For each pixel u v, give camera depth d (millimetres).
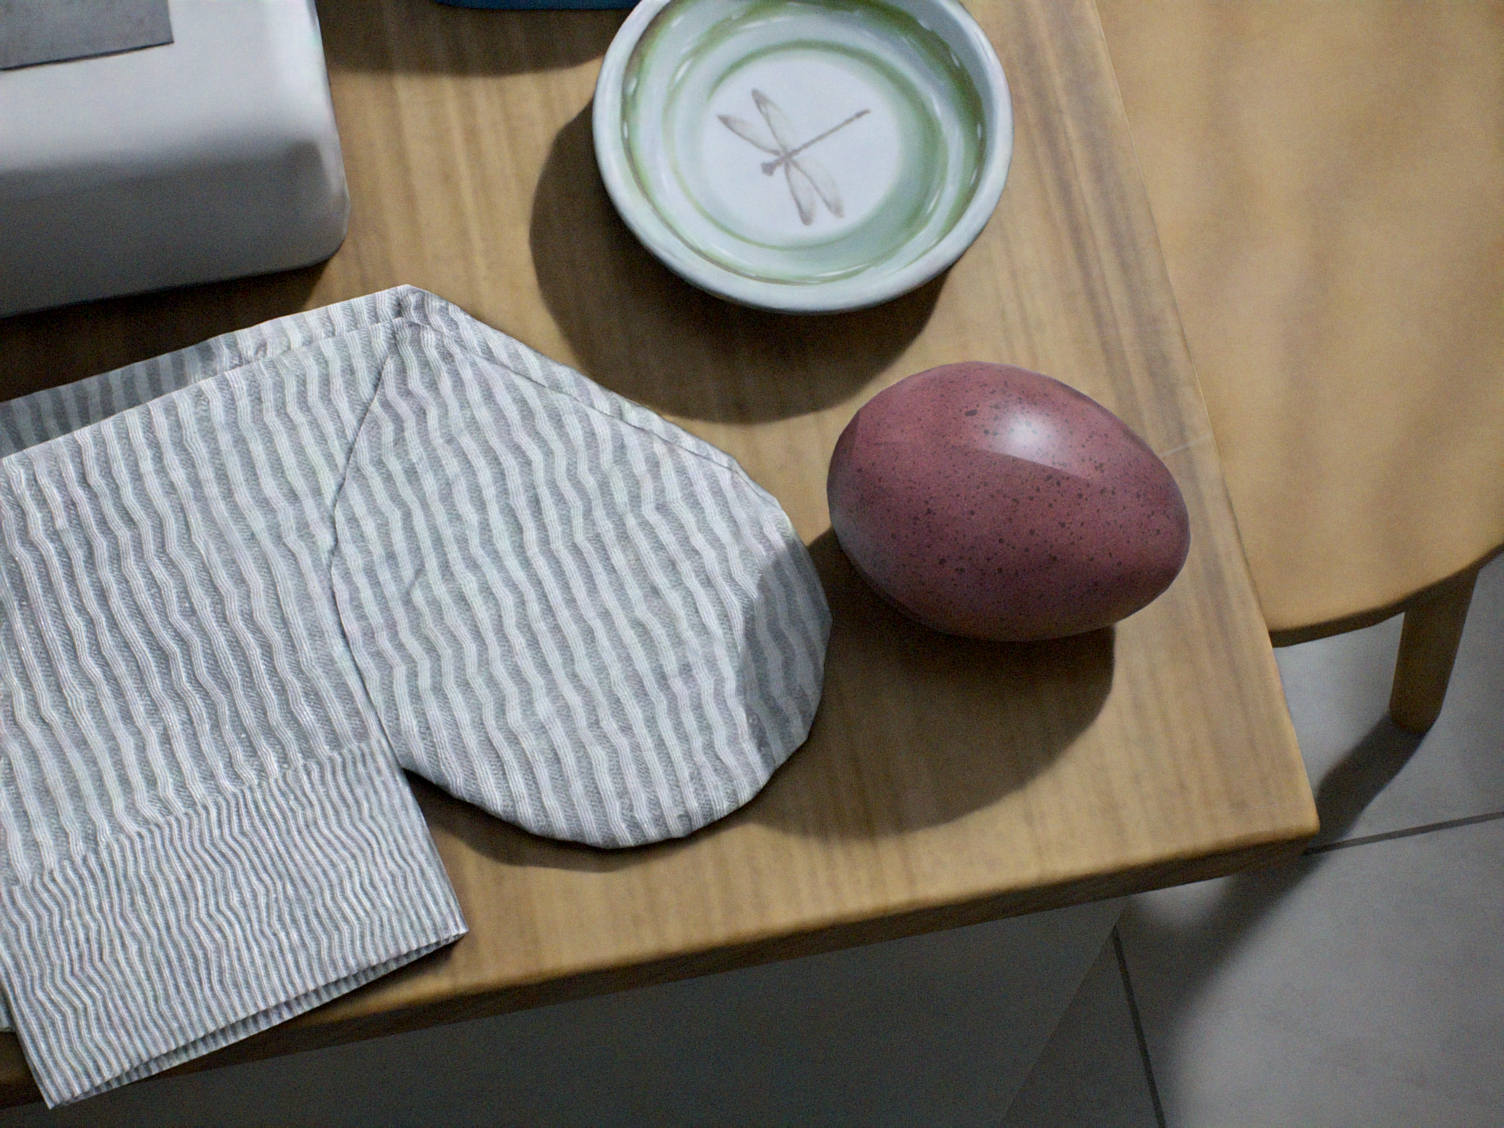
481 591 675
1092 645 685
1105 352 710
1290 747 678
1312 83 1080
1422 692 1405
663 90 718
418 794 668
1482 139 1074
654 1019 759
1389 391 1039
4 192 646
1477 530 1022
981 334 711
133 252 679
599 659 671
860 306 688
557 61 733
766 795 671
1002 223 721
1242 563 693
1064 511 637
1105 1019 1419
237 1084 735
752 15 725
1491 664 1486
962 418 640
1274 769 676
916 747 675
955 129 716
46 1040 639
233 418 675
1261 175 1067
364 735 660
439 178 721
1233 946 1433
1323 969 1430
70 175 646
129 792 657
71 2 652
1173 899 1440
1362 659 1485
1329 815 1456
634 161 707
